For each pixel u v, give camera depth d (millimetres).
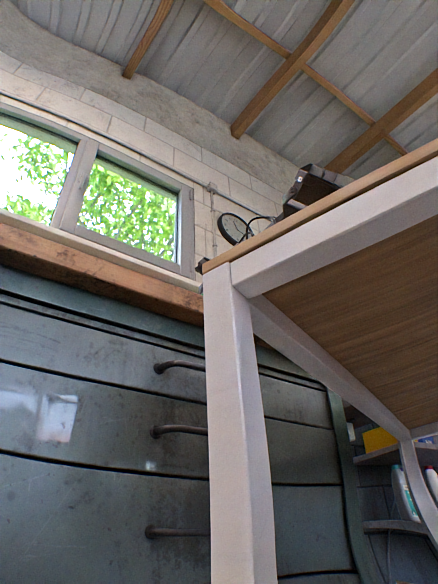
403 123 2853
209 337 336
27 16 2310
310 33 2232
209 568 454
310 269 328
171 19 2286
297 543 545
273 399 691
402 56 2424
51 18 2303
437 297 420
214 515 249
